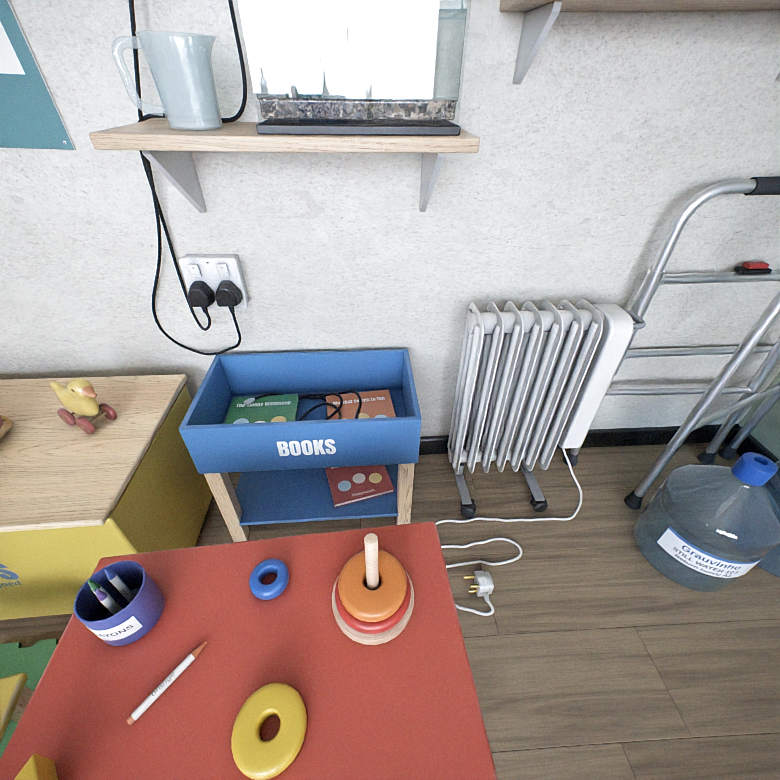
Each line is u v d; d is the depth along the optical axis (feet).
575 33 2.282
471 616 3.076
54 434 2.705
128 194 2.624
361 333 3.401
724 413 3.461
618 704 2.672
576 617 3.084
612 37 2.306
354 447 2.838
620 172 2.751
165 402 2.977
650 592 3.245
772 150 2.744
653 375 3.941
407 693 1.482
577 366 3.030
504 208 2.840
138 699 1.468
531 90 2.427
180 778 1.309
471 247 2.999
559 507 3.866
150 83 2.287
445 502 3.893
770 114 2.611
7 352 3.287
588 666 2.835
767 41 2.380
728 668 2.848
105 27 2.139
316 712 1.438
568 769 2.424
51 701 1.466
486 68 2.346
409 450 2.900
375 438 2.795
